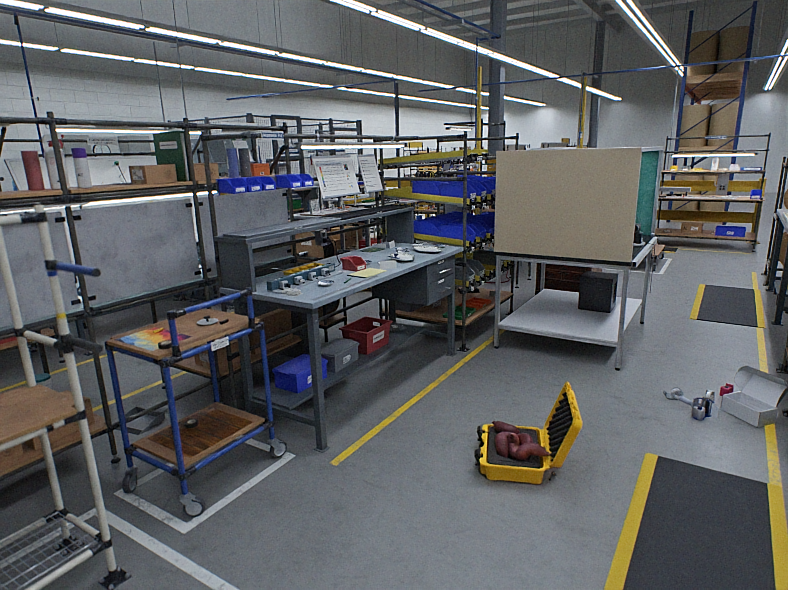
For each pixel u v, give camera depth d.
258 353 3.825
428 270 3.774
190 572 2.137
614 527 2.325
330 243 4.557
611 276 4.594
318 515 2.455
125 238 2.857
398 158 4.421
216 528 2.387
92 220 2.697
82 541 2.329
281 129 3.684
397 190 4.663
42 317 2.564
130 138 9.825
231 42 7.879
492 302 4.973
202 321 2.686
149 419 3.398
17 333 2.018
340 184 3.809
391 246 4.166
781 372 3.831
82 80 9.306
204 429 2.752
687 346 4.387
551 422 2.909
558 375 3.895
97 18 6.295
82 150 2.677
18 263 2.438
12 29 8.407
